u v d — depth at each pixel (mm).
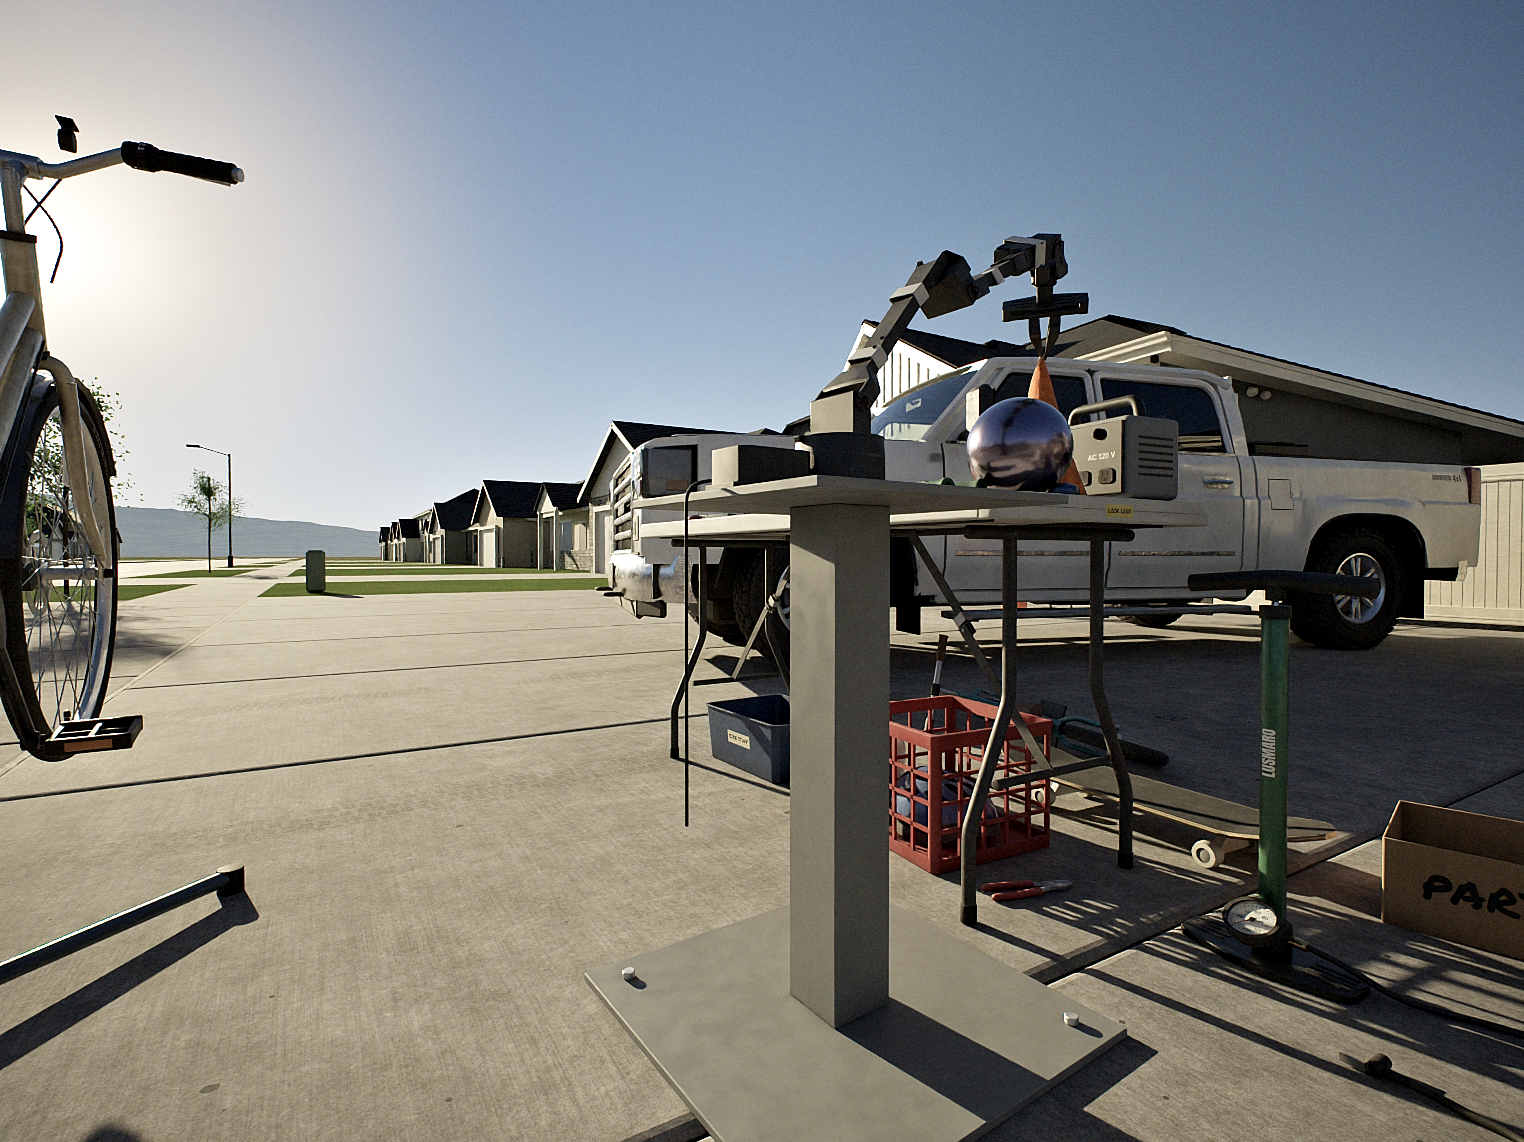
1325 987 1078
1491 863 1199
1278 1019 1026
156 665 4352
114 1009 1049
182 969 1150
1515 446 12873
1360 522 5281
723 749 2301
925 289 1113
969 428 4065
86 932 1161
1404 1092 886
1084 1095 881
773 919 1283
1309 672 4096
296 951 1202
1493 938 1198
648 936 1250
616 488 5047
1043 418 1270
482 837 1690
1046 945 1221
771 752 2078
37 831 1727
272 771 2209
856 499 914
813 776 1016
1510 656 4751
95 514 1625
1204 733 2684
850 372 1052
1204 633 6171
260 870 1513
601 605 9698
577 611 8640
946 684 3720
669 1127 834
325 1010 1046
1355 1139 815
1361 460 5086
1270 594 1167
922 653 4898
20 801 1939
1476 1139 815
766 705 2505
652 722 2862
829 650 986
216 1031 1000
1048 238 1290
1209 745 2513
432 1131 826
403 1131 826
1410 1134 822
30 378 1273
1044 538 1376
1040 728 1606
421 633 6170
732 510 1133
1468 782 2102
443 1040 981
